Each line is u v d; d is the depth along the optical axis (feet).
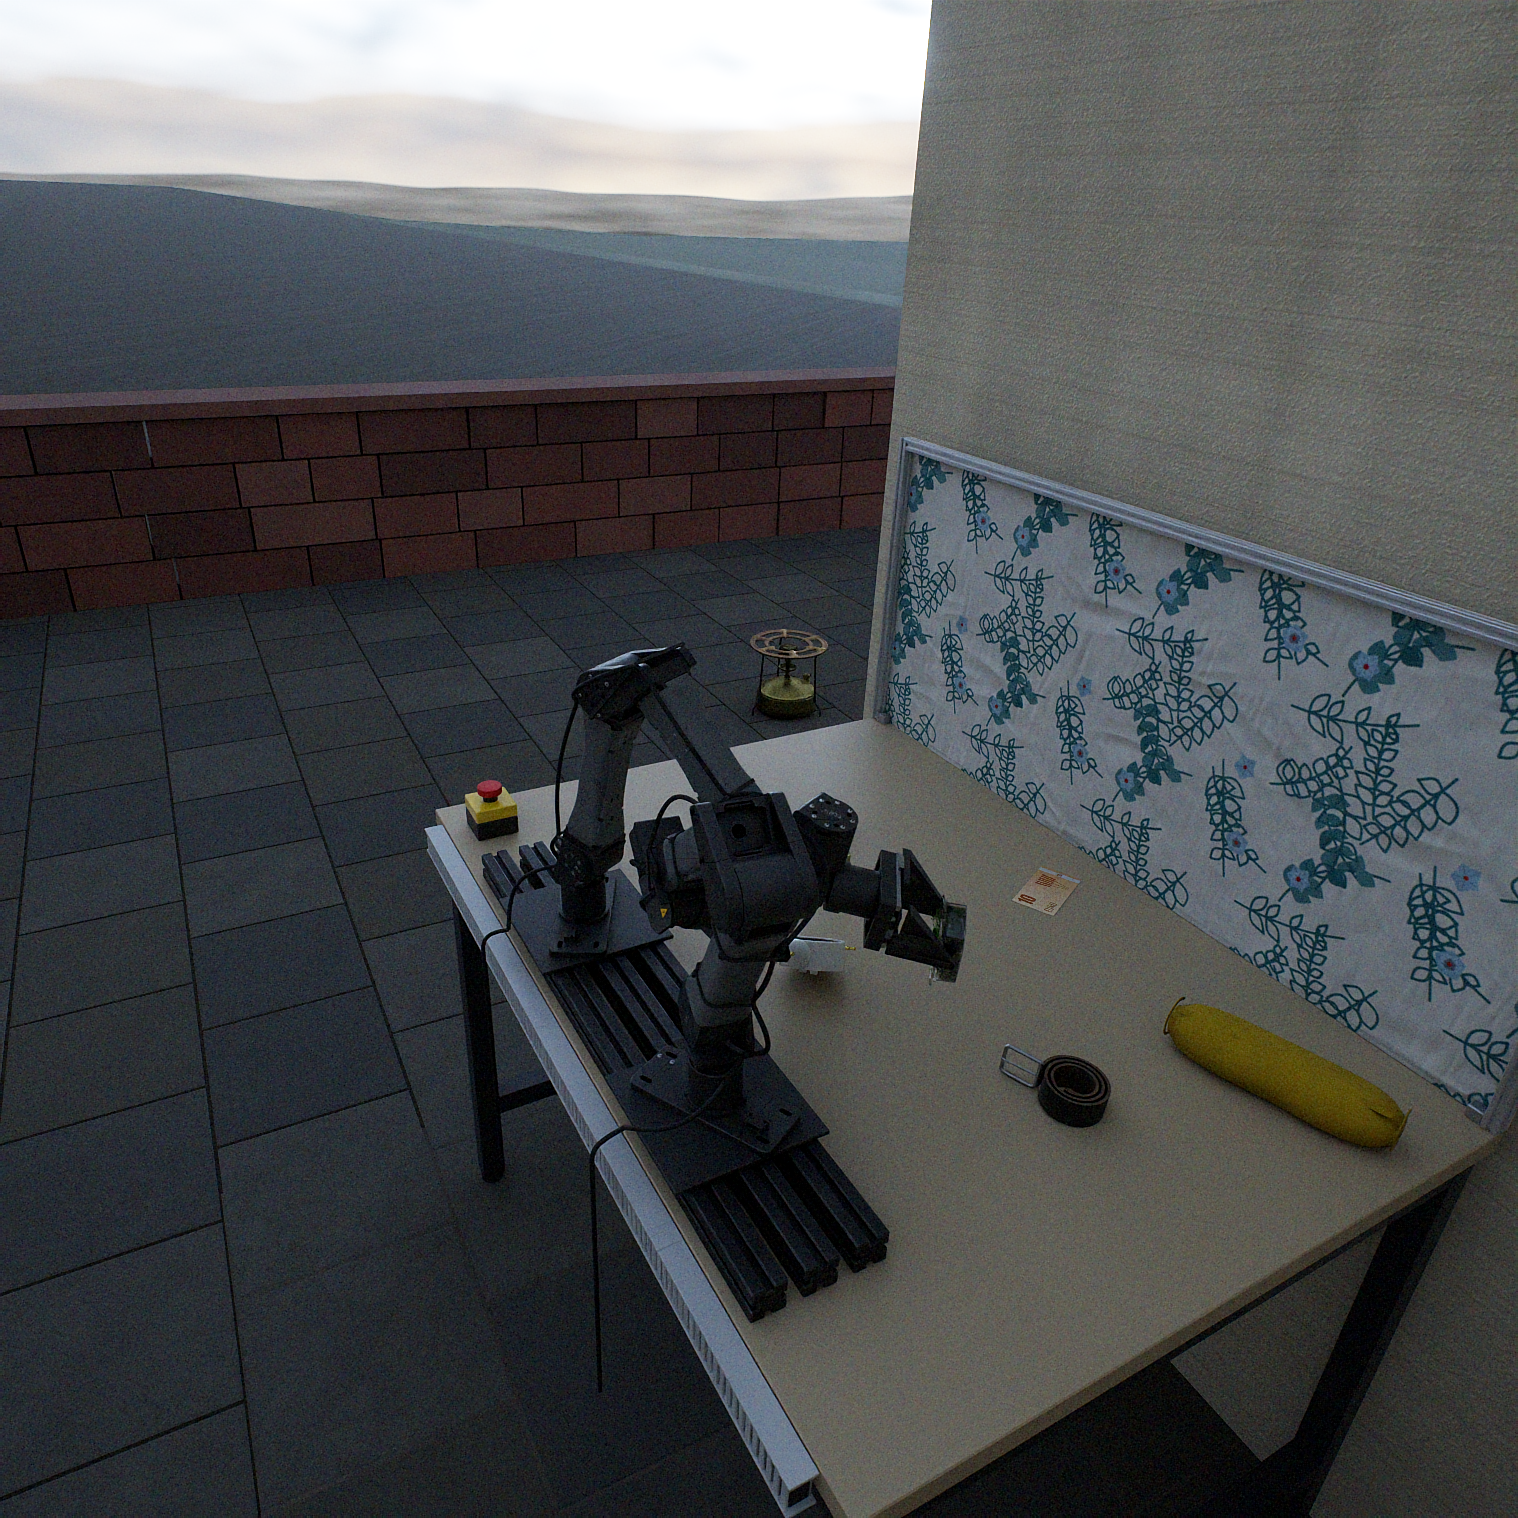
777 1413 3.149
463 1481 5.606
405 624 16.566
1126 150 5.088
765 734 13.623
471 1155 7.501
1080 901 5.546
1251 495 4.837
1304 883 4.805
